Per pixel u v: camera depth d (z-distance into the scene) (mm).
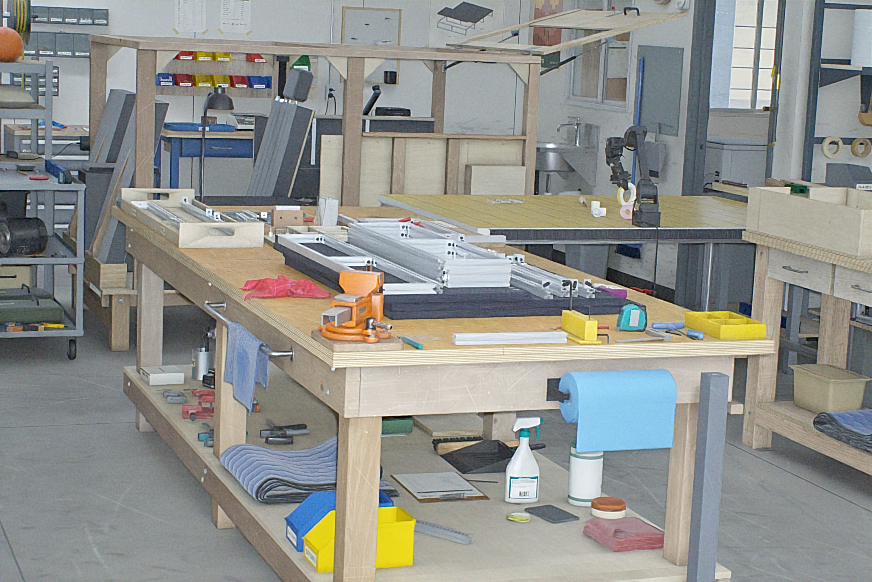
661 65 10828
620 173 8284
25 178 8511
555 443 7078
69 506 5887
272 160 9630
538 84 9025
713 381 2062
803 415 6896
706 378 2070
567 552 4839
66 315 8712
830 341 7183
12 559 5304
